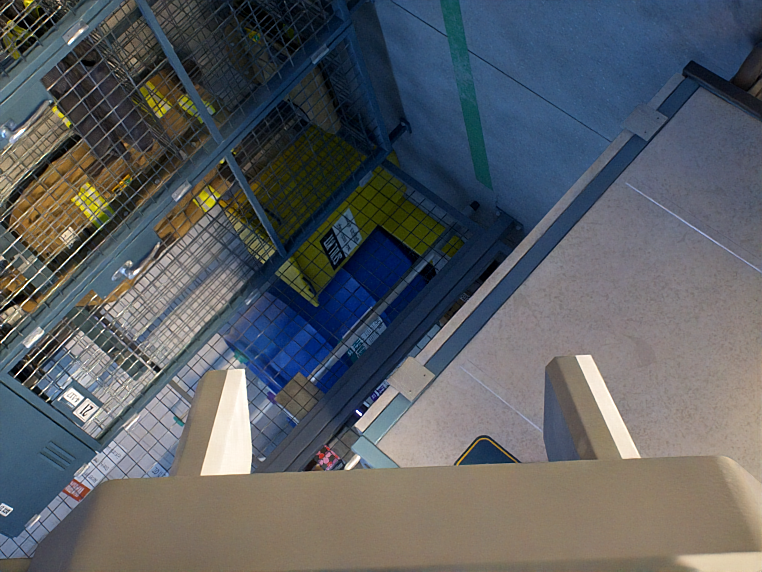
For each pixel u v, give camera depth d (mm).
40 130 3536
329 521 158
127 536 157
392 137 4011
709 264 1956
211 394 220
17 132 2569
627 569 148
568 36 2750
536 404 1908
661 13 2398
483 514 158
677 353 1901
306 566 150
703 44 2374
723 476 164
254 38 3615
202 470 191
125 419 3727
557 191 3521
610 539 152
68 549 159
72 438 3554
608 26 2586
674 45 2453
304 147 4386
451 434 1913
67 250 3520
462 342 1973
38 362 4089
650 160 2058
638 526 154
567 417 208
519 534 154
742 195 1998
